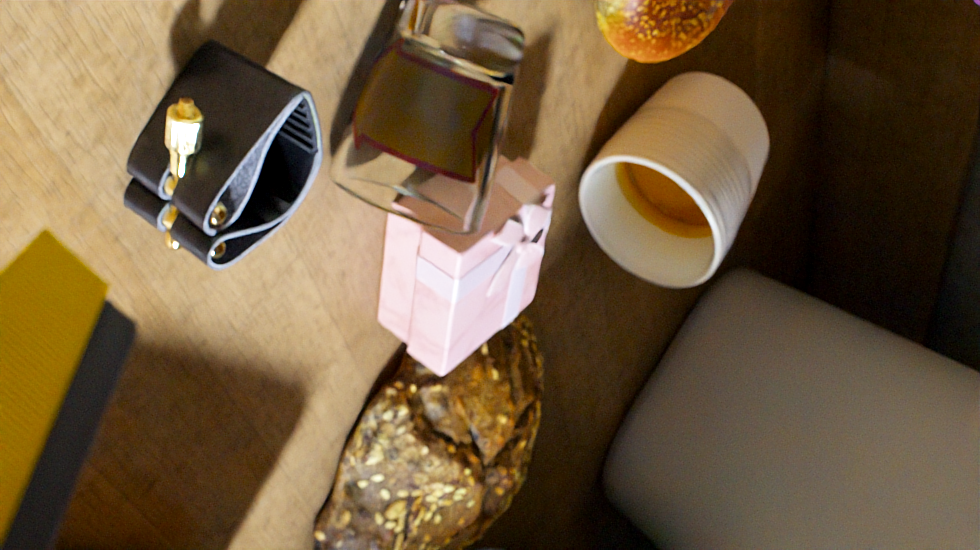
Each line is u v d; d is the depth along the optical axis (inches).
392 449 21.17
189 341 16.74
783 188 33.81
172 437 17.43
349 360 20.21
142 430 16.83
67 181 13.75
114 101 13.75
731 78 27.34
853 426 30.20
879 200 34.46
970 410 29.64
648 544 55.19
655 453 31.45
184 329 16.54
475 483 22.01
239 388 18.15
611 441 32.33
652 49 21.10
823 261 38.58
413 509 21.77
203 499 18.75
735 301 31.92
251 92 14.09
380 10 16.66
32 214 13.58
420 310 19.45
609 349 29.15
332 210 17.92
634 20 20.38
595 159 23.11
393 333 20.92
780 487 30.33
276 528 20.87
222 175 13.90
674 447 31.31
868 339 31.03
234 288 16.97
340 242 18.45
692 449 31.17
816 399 30.62
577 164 23.38
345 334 19.74
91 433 2.09
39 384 2.03
